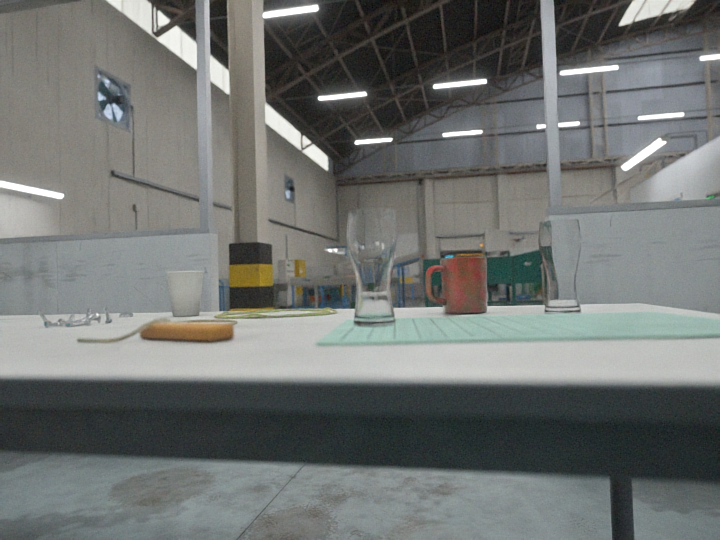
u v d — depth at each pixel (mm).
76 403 345
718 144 5227
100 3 9335
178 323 558
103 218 9217
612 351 375
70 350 484
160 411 387
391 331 551
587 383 281
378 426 353
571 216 2149
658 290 2075
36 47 7896
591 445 326
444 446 344
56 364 393
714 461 311
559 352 378
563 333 481
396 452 350
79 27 8800
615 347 396
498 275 10632
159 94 11047
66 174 8400
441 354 386
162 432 387
